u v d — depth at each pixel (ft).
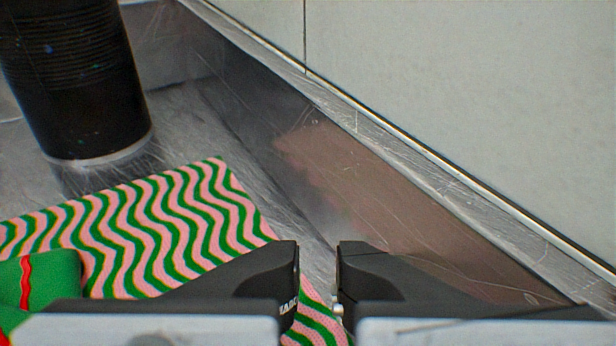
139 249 0.889
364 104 0.713
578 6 0.368
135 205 1.008
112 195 1.041
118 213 0.985
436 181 0.543
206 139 1.259
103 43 1.026
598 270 0.431
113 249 0.891
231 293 0.316
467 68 0.495
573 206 0.431
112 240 0.913
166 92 1.535
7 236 0.929
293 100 0.810
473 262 0.497
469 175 0.552
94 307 0.231
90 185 1.081
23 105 1.065
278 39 0.937
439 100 0.552
